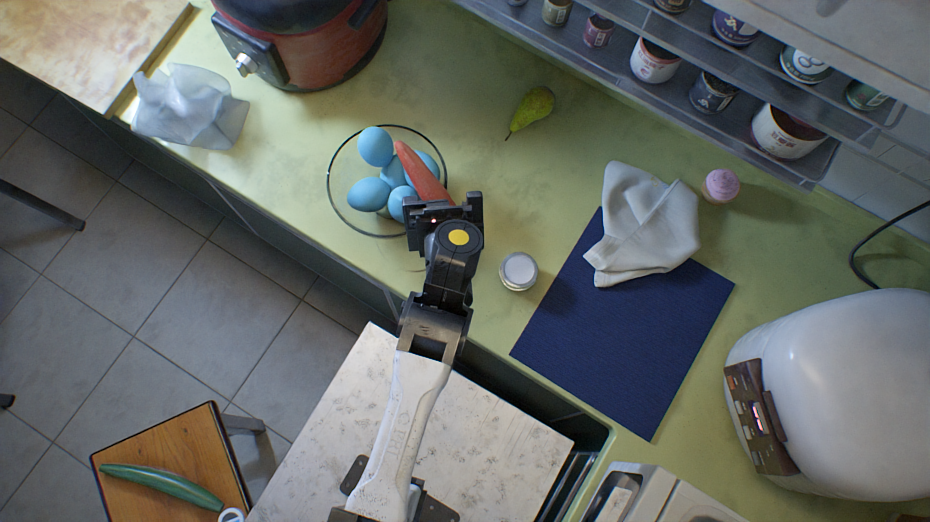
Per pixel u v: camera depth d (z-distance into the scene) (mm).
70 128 2113
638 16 948
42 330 1954
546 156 1278
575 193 1259
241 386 1914
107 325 1957
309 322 1958
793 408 938
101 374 1922
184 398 1905
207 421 1459
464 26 1348
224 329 1953
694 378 1173
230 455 1444
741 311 1202
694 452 1142
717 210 1250
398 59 1330
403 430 771
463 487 1188
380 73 1322
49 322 1960
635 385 1166
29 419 1892
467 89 1313
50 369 1926
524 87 1314
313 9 1083
